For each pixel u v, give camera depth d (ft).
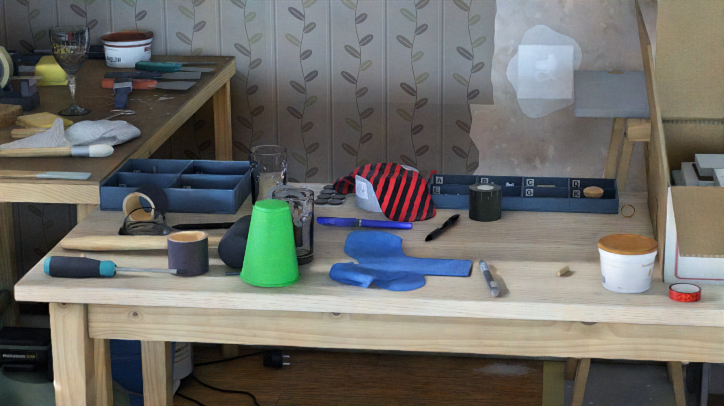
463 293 6.712
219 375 12.113
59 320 7.019
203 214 7.905
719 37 7.852
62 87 10.832
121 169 8.325
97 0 12.005
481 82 11.806
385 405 11.528
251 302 6.745
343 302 6.691
